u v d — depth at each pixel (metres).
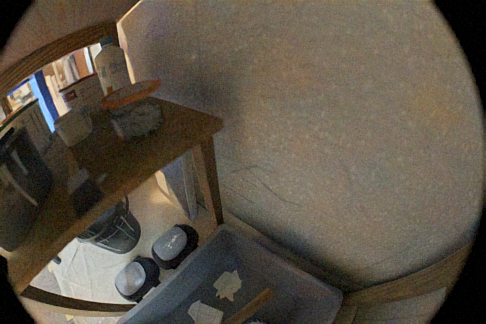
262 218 0.426
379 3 0.052
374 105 0.122
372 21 0.071
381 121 0.124
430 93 0.062
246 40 0.176
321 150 0.202
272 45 0.160
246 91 0.229
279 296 0.385
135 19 0.274
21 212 0.064
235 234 0.357
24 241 0.059
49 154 0.199
